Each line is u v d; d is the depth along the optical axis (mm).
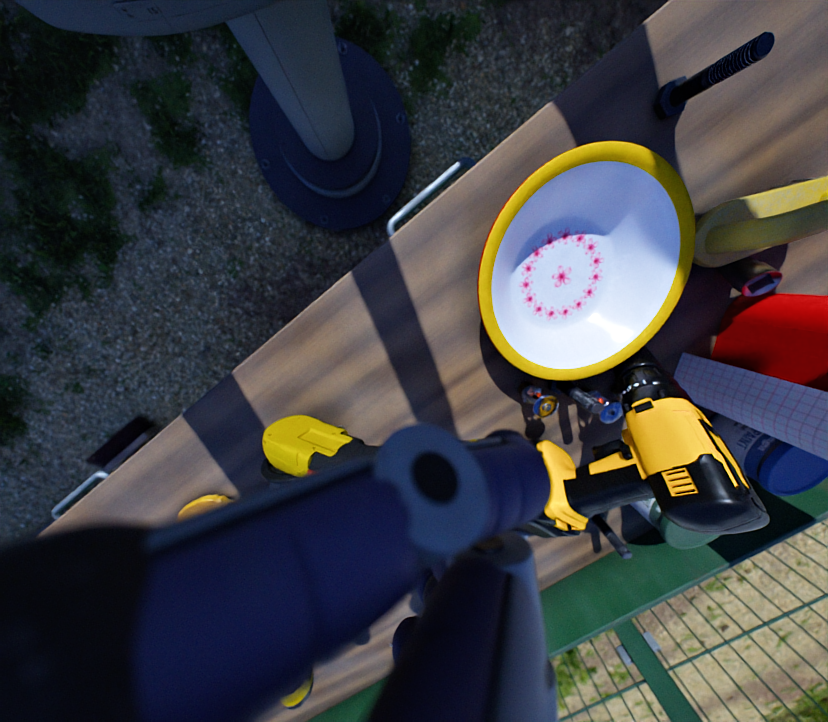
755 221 239
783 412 264
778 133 275
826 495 384
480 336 321
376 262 282
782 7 240
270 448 266
